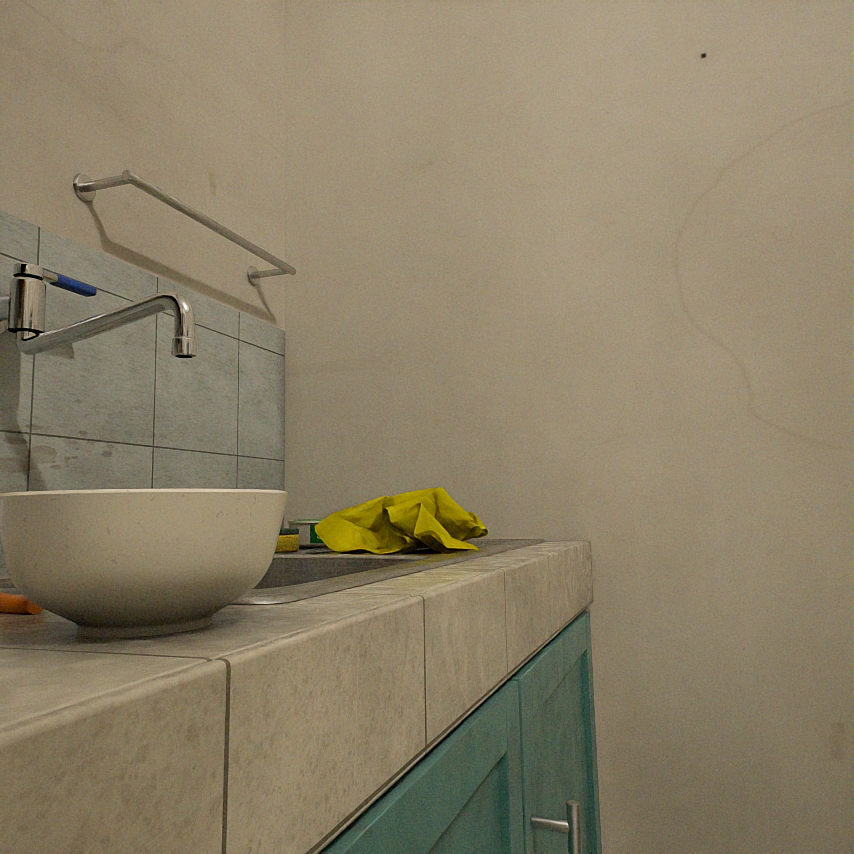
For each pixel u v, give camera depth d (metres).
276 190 1.473
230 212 1.319
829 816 1.061
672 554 1.169
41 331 0.832
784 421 1.133
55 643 0.323
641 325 1.224
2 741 0.189
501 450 1.286
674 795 1.133
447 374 1.337
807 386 1.127
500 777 0.627
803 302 1.142
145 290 1.089
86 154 1.011
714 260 1.195
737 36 1.221
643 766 1.152
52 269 0.934
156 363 1.102
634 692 1.168
